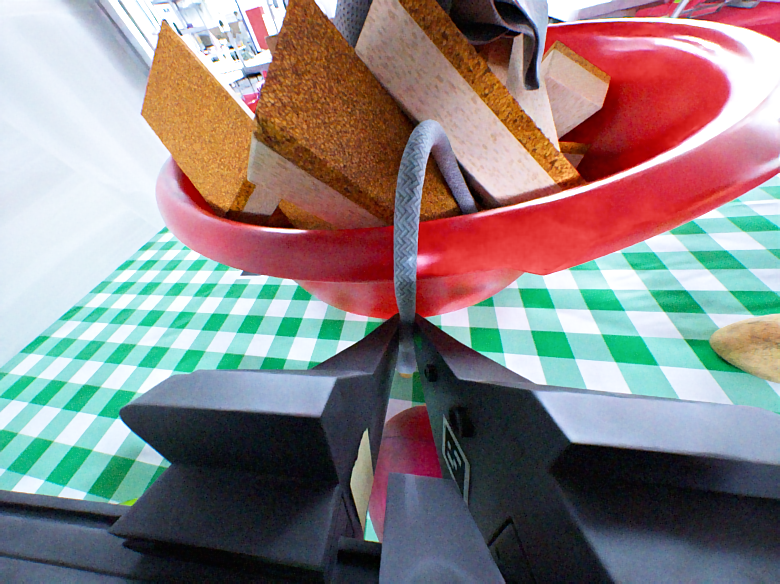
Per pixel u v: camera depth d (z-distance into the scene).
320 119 0.058
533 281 0.202
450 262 0.062
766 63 0.084
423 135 0.052
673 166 0.059
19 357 0.253
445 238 0.059
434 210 0.095
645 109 0.134
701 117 0.090
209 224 0.083
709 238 0.199
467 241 0.059
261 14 2.410
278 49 0.052
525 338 0.173
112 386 0.210
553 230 0.057
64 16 0.282
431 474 0.080
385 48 0.074
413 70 0.076
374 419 0.052
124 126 0.337
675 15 2.903
